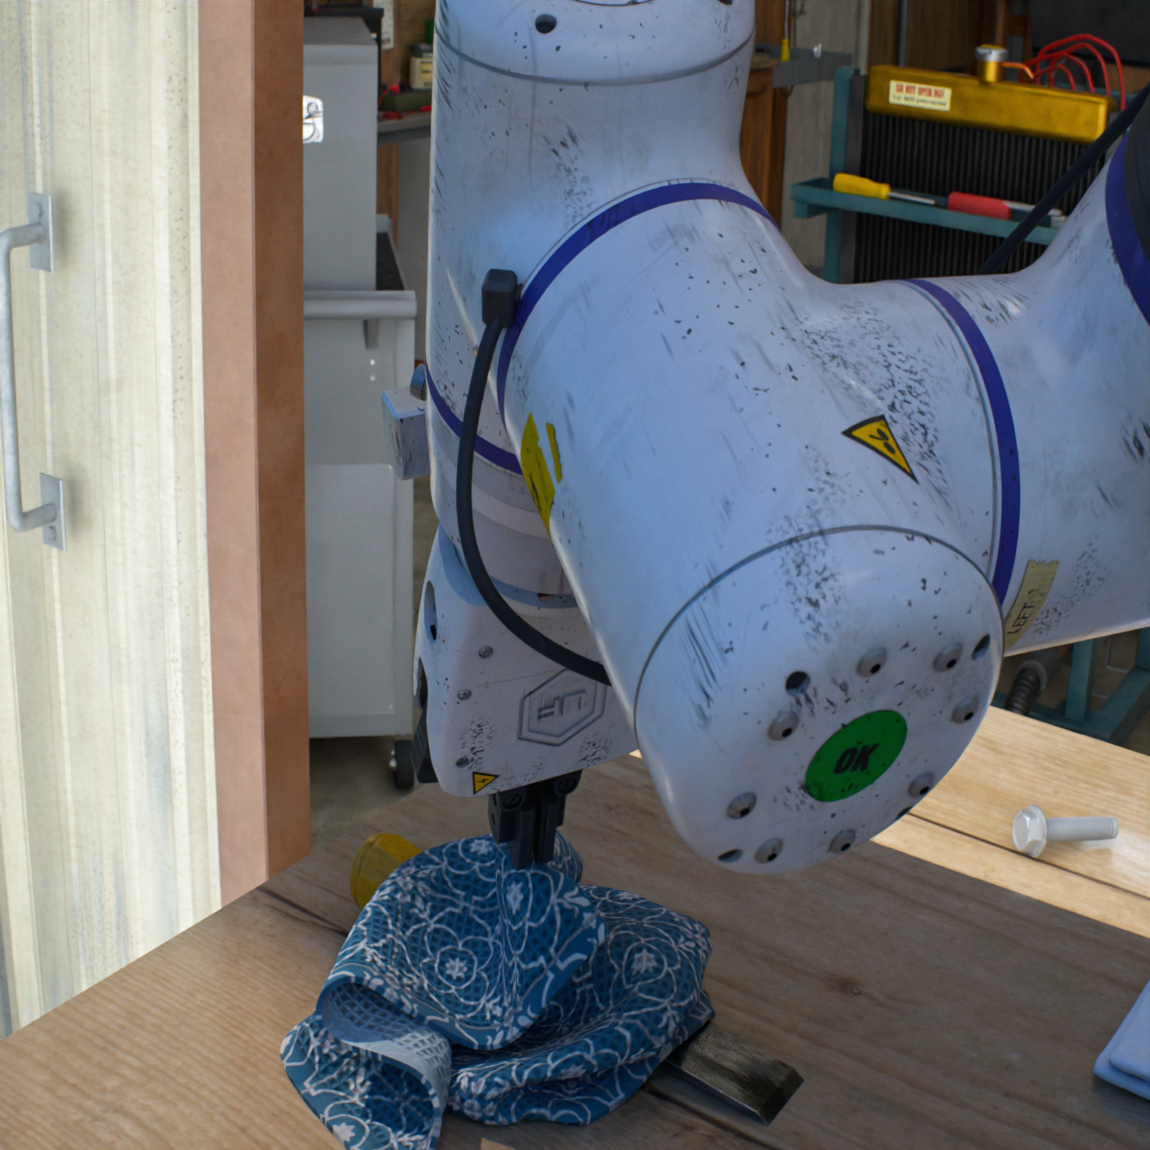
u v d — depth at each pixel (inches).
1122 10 144.52
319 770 119.80
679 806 16.65
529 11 18.58
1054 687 137.62
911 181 110.06
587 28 18.47
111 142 58.33
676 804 16.67
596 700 26.63
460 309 20.91
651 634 16.65
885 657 15.89
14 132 61.33
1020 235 21.58
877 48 287.82
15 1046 30.00
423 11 183.73
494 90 18.89
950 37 316.09
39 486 64.44
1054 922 35.45
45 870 69.90
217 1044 30.55
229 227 54.57
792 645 15.60
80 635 65.00
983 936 34.92
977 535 17.98
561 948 29.48
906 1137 28.98
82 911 68.93
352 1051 28.87
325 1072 29.56
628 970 30.42
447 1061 29.14
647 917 31.81
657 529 16.79
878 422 17.28
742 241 18.56
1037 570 18.62
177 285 57.14
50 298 61.96
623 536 17.15
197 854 62.88
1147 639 119.12
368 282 109.25
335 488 112.21
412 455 26.80
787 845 17.47
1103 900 36.29
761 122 208.04
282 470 57.23
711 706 15.91
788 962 33.89
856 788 17.28
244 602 57.78
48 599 65.57
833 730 16.42
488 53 18.71
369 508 113.00
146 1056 30.06
